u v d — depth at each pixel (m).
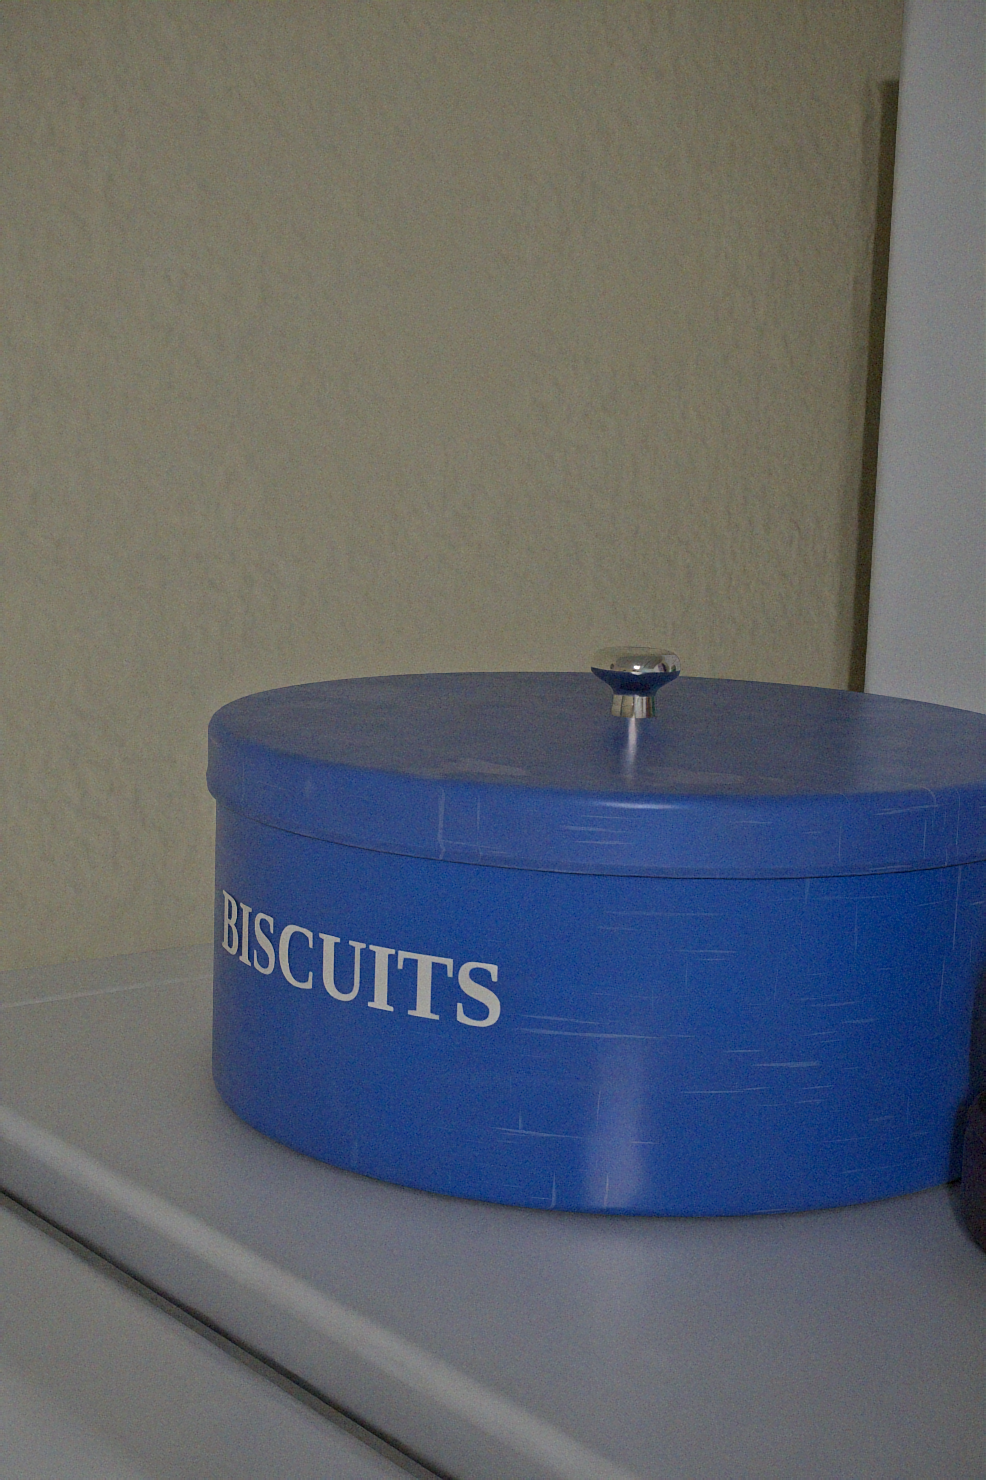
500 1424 0.378
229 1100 0.524
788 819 0.455
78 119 0.641
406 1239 0.452
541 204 0.743
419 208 0.715
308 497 0.705
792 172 0.808
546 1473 0.368
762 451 0.818
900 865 0.466
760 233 0.803
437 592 0.739
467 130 0.721
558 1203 0.467
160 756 0.685
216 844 0.536
